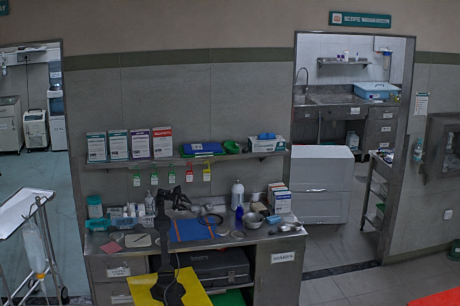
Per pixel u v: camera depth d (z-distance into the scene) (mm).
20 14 2683
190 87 3136
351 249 4431
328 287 3864
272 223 3219
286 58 3224
